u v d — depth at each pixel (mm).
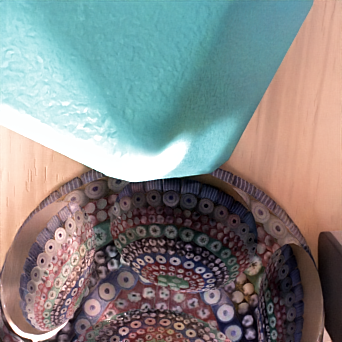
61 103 85
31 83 85
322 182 148
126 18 82
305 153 146
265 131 144
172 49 83
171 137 90
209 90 92
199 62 85
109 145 87
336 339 135
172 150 93
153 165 90
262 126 144
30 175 149
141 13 82
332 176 147
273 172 147
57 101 85
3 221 152
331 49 139
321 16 137
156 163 91
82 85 84
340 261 129
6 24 82
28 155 147
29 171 148
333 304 136
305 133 144
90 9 82
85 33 82
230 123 106
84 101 85
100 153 88
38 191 150
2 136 146
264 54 101
